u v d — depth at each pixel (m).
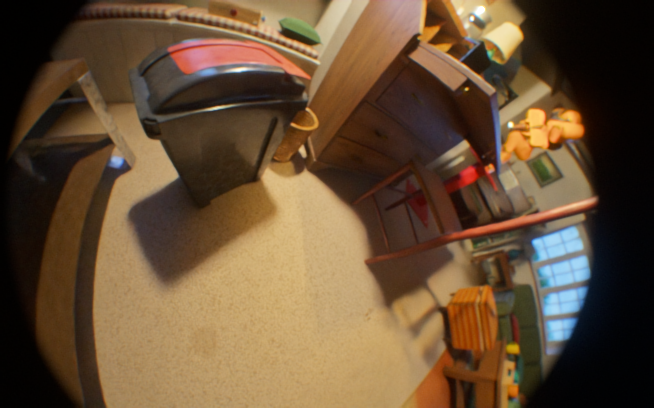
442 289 1.067
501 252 1.427
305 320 0.542
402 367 0.597
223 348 0.388
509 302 1.018
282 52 0.562
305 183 0.838
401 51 0.311
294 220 0.714
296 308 0.551
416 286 0.909
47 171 0.183
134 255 0.378
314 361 0.478
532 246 1.029
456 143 0.725
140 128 0.539
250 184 0.692
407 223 1.164
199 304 0.420
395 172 0.637
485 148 0.478
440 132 0.640
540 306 0.811
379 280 0.783
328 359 0.500
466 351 0.739
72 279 0.171
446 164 1.777
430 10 0.313
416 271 0.973
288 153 0.762
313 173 0.898
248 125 0.361
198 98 0.203
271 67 0.253
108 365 0.194
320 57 0.639
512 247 1.391
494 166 0.497
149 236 0.426
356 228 0.865
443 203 0.551
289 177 0.808
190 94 0.186
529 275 1.079
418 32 0.244
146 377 0.238
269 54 0.306
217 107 0.228
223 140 0.348
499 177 1.469
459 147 1.502
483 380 0.413
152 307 0.346
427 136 0.673
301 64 0.634
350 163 0.868
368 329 0.629
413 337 0.717
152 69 0.181
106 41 0.247
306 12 0.594
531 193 1.149
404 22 0.268
